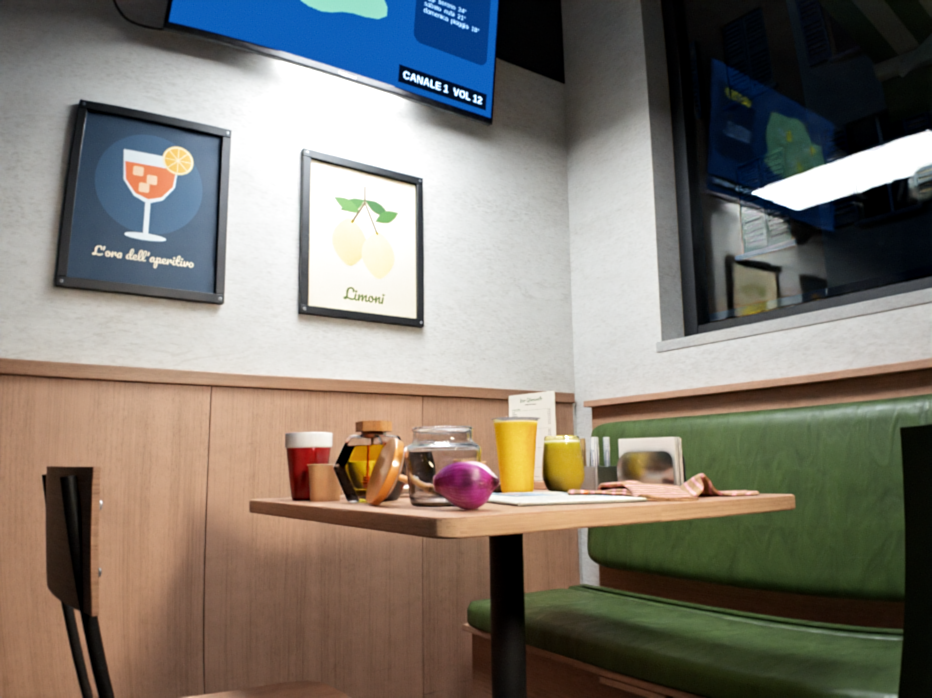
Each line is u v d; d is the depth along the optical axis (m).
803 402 1.627
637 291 2.105
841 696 0.992
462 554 1.965
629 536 1.959
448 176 2.122
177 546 1.553
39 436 1.423
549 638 1.546
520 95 2.336
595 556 2.063
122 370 1.526
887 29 2.508
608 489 1.208
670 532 1.845
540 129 2.367
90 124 1.555
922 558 0.084
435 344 2.015
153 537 1.527
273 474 1.695
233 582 1.610
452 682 1.894
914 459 0.086
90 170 1.546
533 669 1.636
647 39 2.168
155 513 1.536
